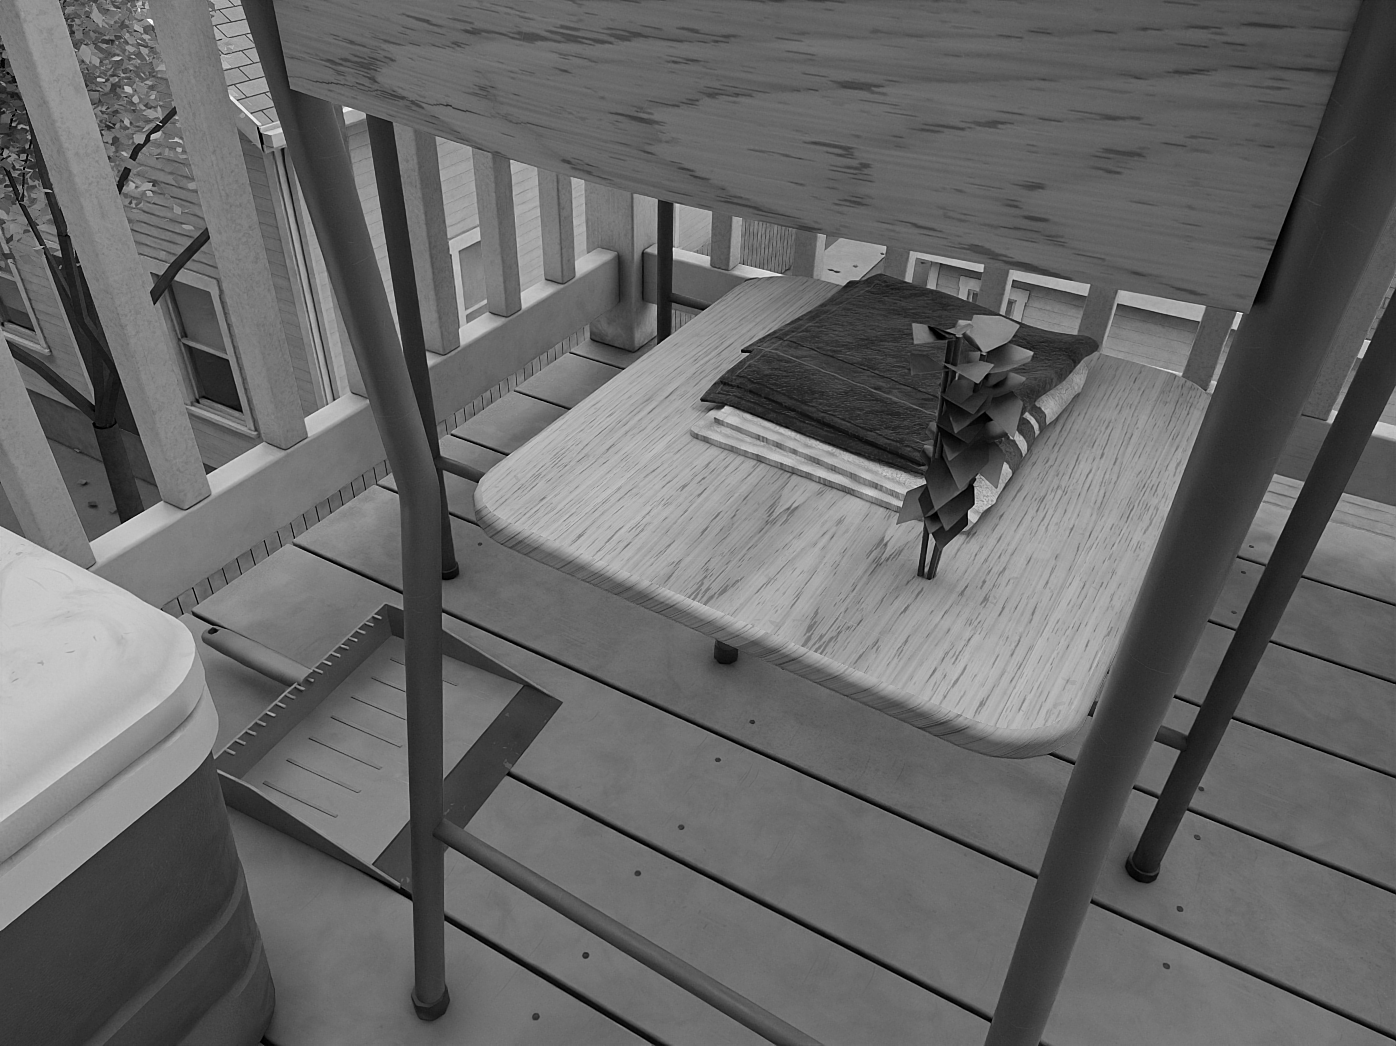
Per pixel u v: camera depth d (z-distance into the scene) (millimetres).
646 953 609
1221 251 250
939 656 462
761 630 472
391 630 1106
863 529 536
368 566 1206
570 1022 782
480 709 1026
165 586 1014
